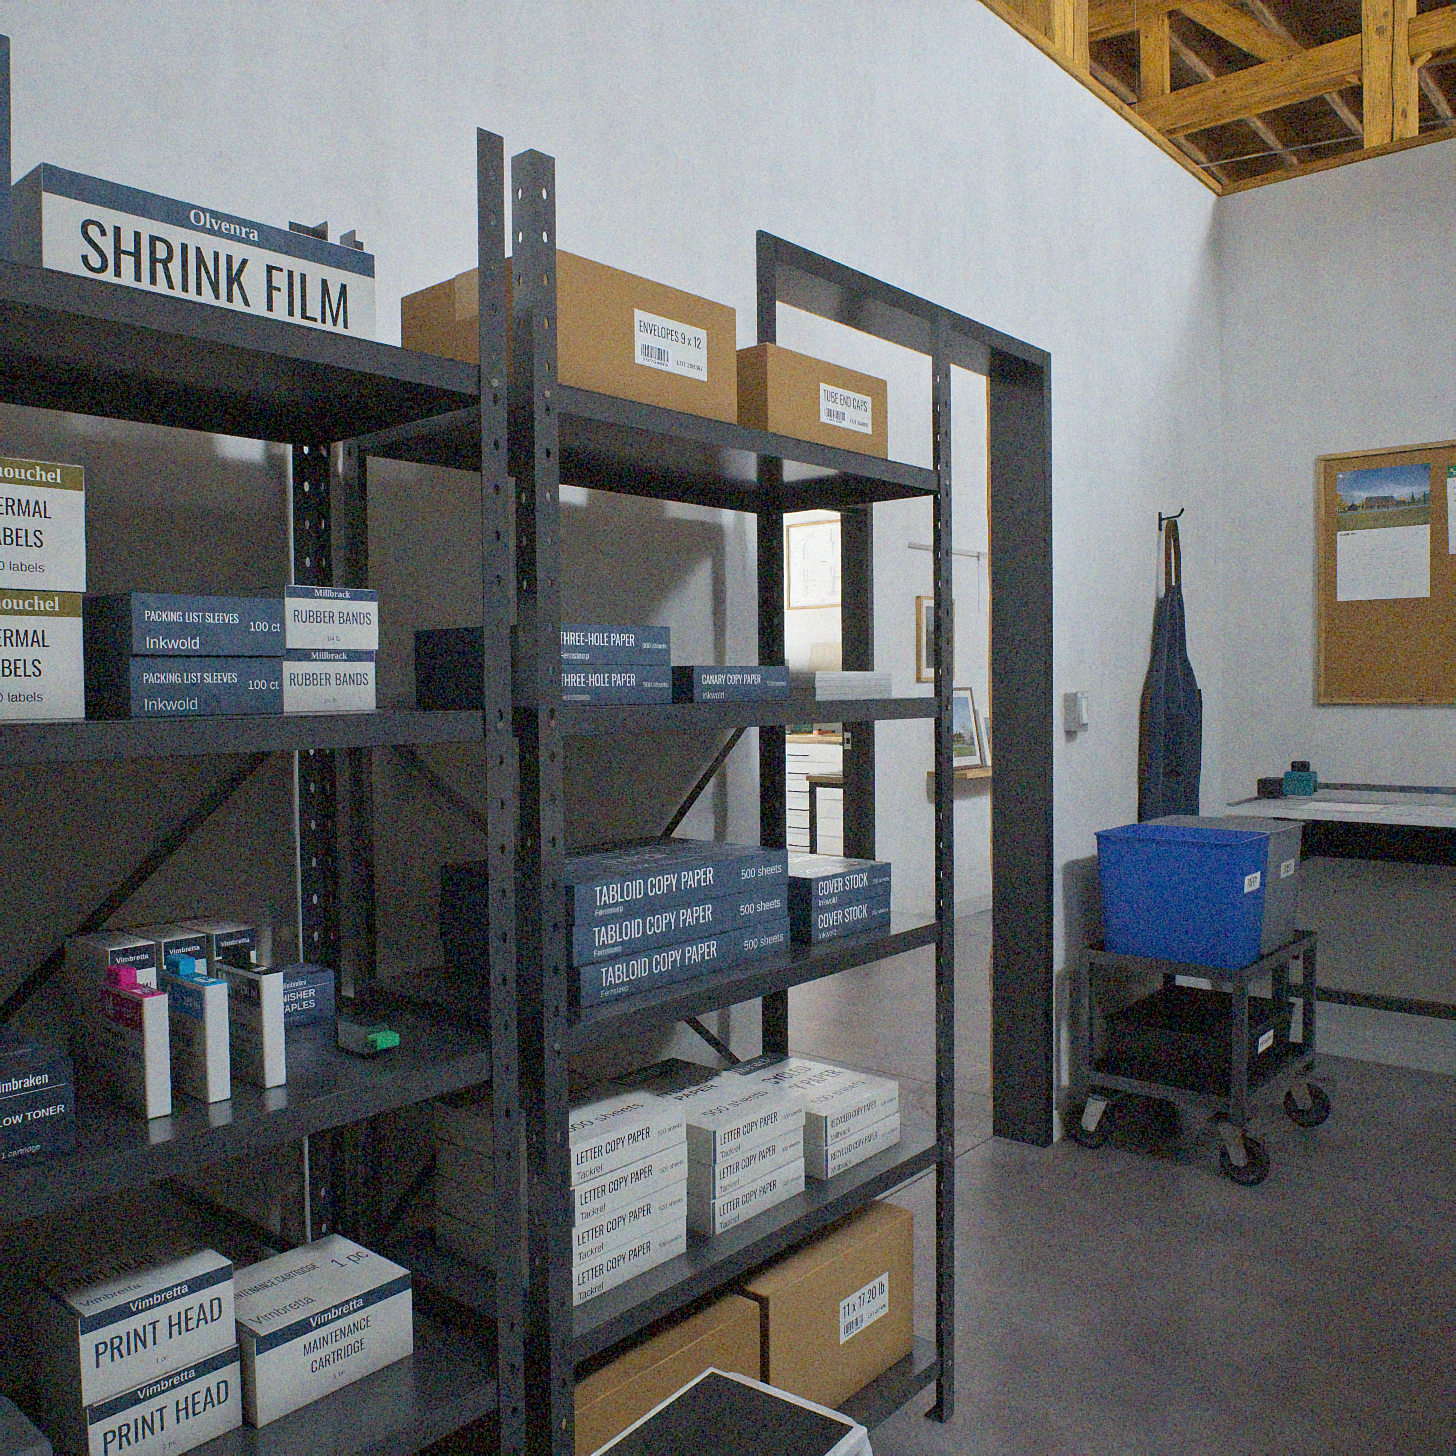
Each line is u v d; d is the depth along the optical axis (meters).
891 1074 4.058
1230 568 4.372
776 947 1.854
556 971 1.580
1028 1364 2.307
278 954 1.686
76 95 1.469
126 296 1.070
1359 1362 2.285
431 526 1.866
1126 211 3.751
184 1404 1.254
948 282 2.974
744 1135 1.798
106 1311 1.198
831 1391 1.959
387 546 1.808
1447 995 3.954
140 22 1.524
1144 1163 3.271
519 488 1.434
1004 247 3.180
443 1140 1.716
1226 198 4.335
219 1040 1.209
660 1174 1.666
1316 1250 2.746
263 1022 1.245
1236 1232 2.847
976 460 6.858
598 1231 1.583
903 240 2.825
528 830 1.442
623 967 1.608
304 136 1.697
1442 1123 3.516
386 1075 1.291
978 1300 2.554
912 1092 3.875
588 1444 1.563
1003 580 3.423
